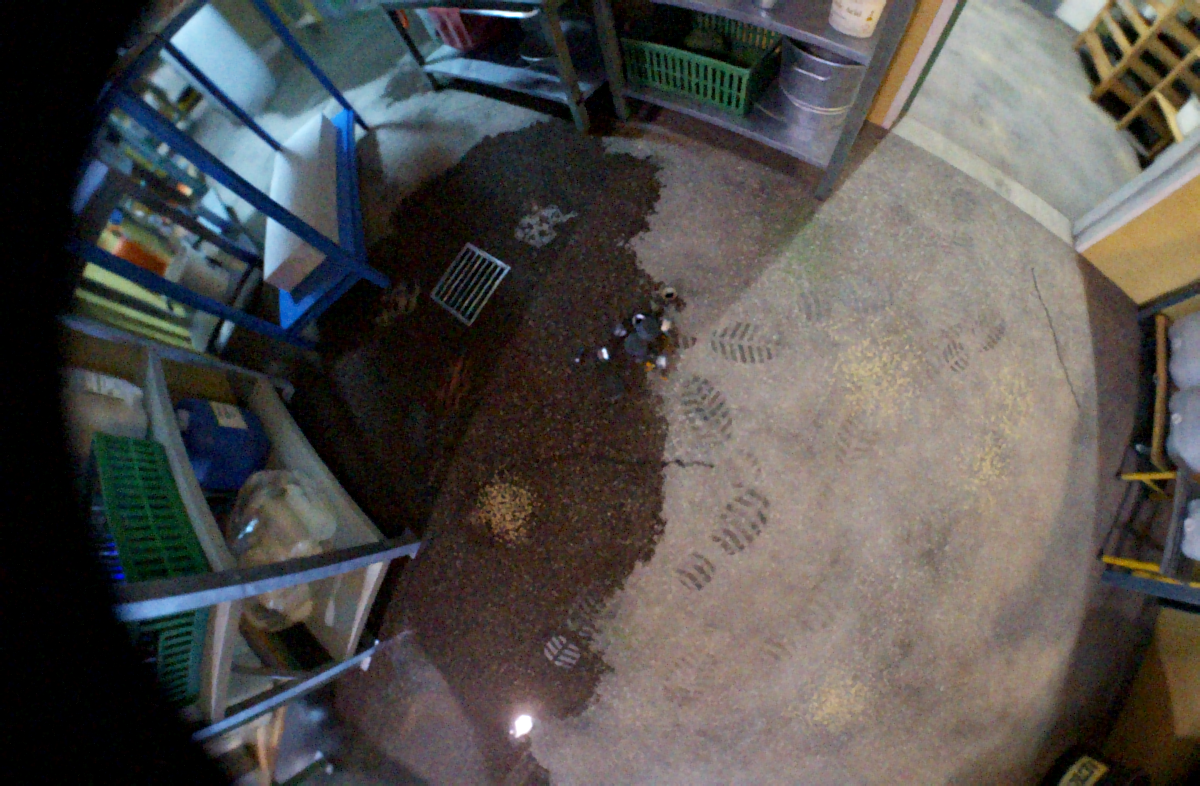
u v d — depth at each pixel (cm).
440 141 109.9
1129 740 38.8
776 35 93.9
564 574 71.3
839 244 97.3
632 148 106.6
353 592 55.2
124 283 45.4
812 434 82.1
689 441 81.3
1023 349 89.3
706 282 92.9
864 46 58.3
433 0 69.3
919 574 71.7
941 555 72.9
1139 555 67.7
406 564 68.7
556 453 79.6
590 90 97.8
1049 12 179.4
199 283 61.7
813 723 60.2
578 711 60.3
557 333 88.3
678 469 79.4
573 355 86.7
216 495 65.8
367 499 72.9
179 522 22.3
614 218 98.4
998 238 100.7
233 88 106.1
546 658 64.4
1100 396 84.9
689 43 98.2
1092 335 91.3
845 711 60.9
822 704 61.9
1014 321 91.9
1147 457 78.0
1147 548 68.1
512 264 93.9
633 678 64.0
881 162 107.6
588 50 104.3
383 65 132.7
